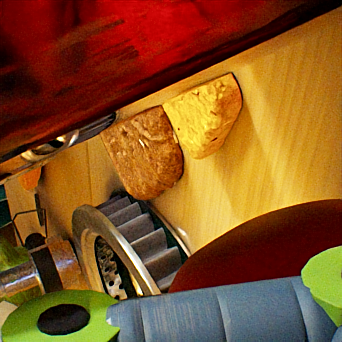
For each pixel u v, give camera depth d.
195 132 0.286
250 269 0.179
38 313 0.114
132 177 0.378
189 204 0.351
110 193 0.452
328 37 0.211
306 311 0.110
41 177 0.594
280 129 0.253
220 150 0.299
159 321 0.109
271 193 0.277
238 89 0.264
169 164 0.333
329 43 0.212
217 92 0.261
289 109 0.243
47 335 0.109
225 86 0.262
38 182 0.610
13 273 0.585
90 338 0.108
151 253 0.386
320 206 0.187
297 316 0.109
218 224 0.331
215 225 0.334
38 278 0.579
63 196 0.557
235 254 0.184
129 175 0.381
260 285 0.114
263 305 0.110
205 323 0.109
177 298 0.113
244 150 0.281
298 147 0.248
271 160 0.267
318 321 0.109
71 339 0.108
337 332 0.108
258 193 0.286
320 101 0.227
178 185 0.353
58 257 0.582
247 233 0.188
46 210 0.628
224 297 0.112
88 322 0.111
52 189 0.578
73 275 0.586
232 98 0.264
